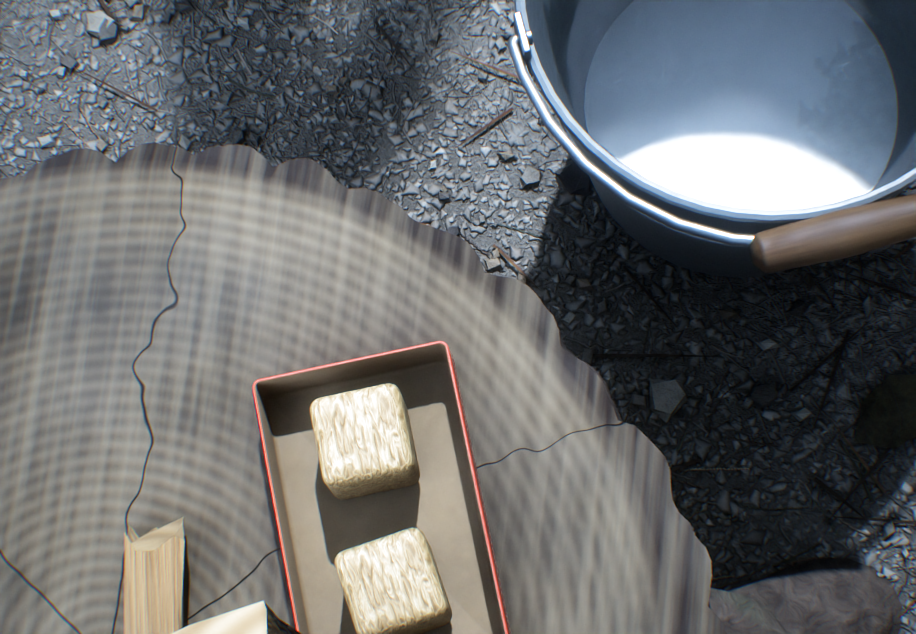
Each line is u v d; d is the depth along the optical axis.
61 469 0.672
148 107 1.209
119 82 1.215
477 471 0.663
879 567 1.112
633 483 0.659
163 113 1.208
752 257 0.943
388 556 0.622
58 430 0.676
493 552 0.643
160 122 1.206
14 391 0.680
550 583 0.652
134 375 0.679
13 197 0.698
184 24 1.221
